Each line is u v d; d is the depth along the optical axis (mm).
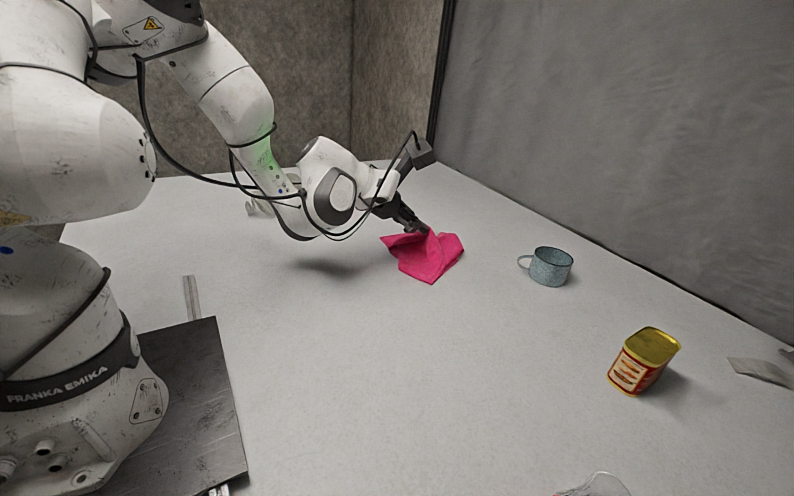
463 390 564
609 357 656
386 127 2100
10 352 312
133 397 413
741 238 775
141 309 653
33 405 340
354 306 714
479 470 460
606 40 928
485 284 821
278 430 481
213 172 2230
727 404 588
